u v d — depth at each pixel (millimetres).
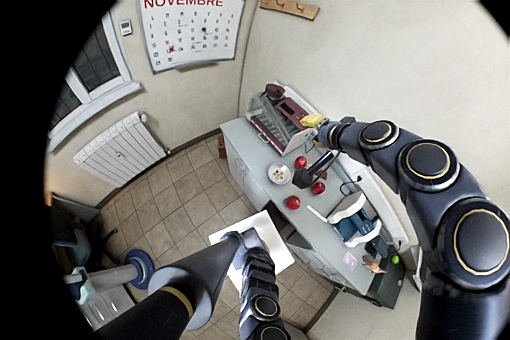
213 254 103
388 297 597
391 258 776
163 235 771
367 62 379
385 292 607
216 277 71
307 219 660
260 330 80
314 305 1127
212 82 844
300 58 570
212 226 1091
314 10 287
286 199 655
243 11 373
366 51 343
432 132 347
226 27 435
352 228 697
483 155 168
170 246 772
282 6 321
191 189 1116
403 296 618
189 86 690
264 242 510
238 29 506
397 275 734
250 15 435
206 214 1107
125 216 547
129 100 295
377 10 162
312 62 549
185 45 359
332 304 1102
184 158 1182
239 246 336
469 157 234
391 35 220
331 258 619
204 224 1057
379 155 85
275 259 533
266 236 565
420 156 52
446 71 160
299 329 888
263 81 887
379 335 426
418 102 332
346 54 411
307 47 494
